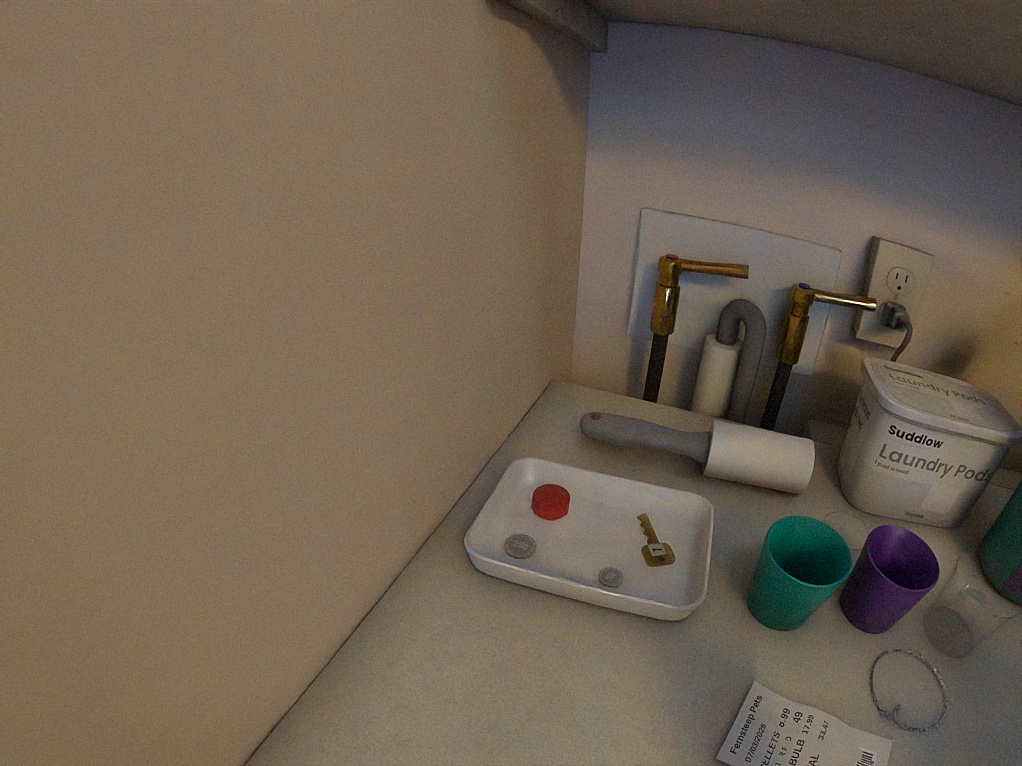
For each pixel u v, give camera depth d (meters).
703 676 0.260
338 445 0.249
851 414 0.532
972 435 0.297
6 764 0.080
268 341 0.189
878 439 0.352
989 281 0.380
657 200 0.527
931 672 0.226
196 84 0.120
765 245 0.487
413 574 0.336
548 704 0.250
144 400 0.137
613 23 0.444
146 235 0.123
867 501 0.375
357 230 0.225
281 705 0.227
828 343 0.511
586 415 0.461
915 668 0.232
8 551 0.090
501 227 0.373
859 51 0.327
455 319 0.340
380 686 0.255
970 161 0.339
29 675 0.092
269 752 0.203
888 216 0.415
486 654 0.281
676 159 0.496
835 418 0.544
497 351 0.422
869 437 0.365
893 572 0.289
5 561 0.088
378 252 0.244
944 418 0.306
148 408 0.139
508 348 0.444
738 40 0.400
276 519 0.212
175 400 0.150
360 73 0.190
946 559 0.314
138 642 0.138
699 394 0.560
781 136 0.433
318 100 0.174
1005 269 0.364
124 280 0.120
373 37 0.188
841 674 0.243
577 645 0.288
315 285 0.208
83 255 0.104
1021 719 0.175
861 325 0.454
